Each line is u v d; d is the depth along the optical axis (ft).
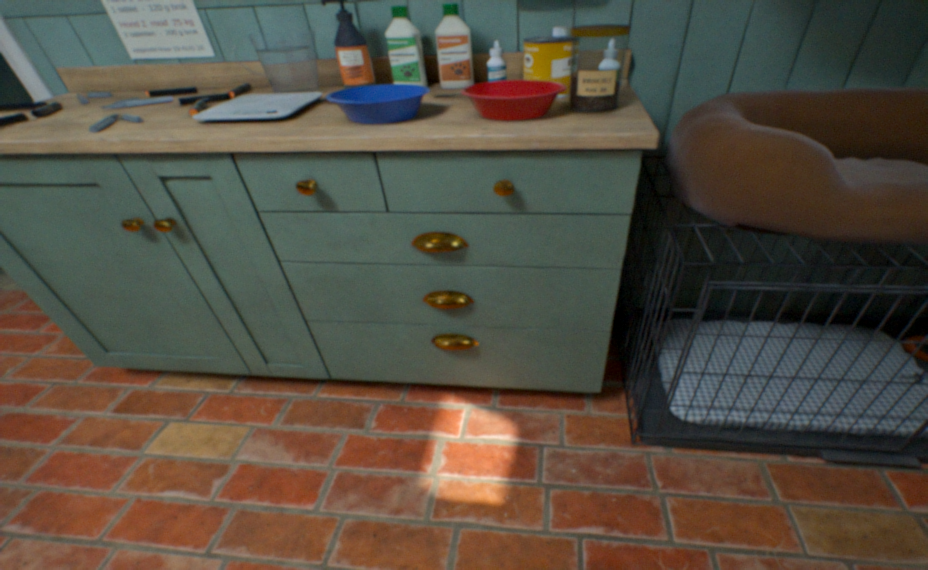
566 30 3.291
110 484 3.740
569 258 3.049
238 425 4.201
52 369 4.934
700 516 3.330
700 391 4.081
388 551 3.212
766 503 3.397
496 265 3.152
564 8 3.431
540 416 4.141
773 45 3.451
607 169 2.608
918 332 4.769
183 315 3.895
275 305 3.654
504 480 3.635
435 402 4.330
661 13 3.391
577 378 3.865
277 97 3.336
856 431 3.724
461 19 3.550
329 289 3.473
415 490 3.589
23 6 3.815
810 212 2.489
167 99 3.608
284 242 3.212
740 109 3.149
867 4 3.231
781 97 3.228
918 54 3.407
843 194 2.438
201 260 3.411
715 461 3.696
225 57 3.922
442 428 4.074
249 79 3.963
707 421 3.844
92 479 3.787
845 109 3.191
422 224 2.990
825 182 2.414
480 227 2.959
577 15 3.454
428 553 3.190
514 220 2.897
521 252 3.057
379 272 3.306
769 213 2.581
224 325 3.887
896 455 3.517
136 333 4.132
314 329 3.800
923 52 3.384
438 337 3.684
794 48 3.450
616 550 3.159
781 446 3.710
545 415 4.148
